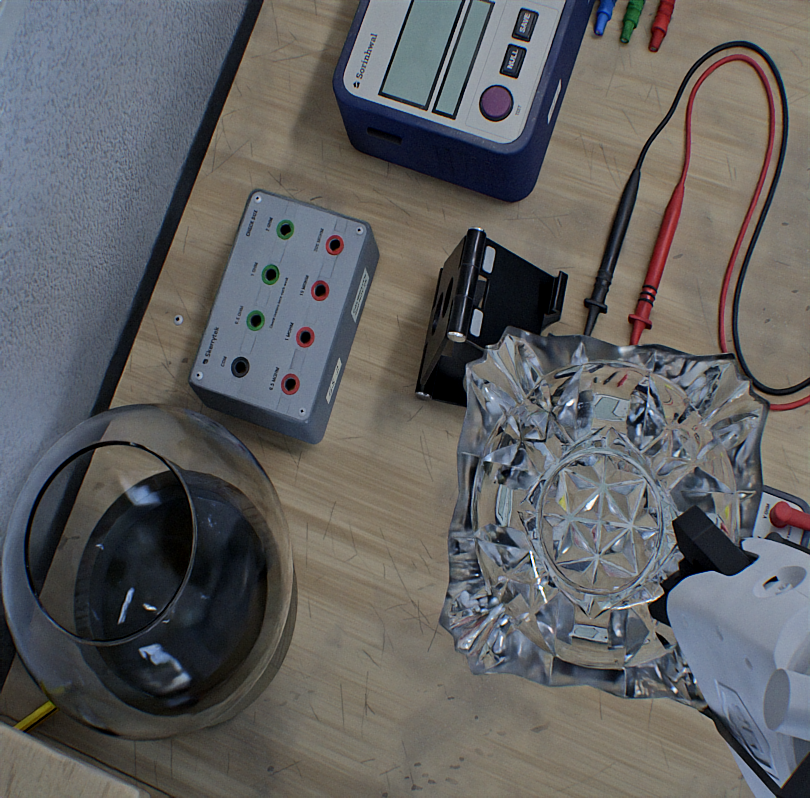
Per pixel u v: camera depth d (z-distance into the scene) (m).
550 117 1.072
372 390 1.069
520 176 1.055
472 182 1.084
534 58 1.040
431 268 1.088
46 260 1.046
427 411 1.058
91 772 0.577
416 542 1.032
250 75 1.157
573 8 1.046
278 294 1.050
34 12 0.939
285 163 1.131
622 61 1.110
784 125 1.071
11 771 0.581
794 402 1.014
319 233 1.058
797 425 1.013
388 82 1.052
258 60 1.160
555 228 1.081
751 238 1.055
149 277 1.230
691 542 0.582
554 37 1.039
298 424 1.022
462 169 1.068
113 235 1.141
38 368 1.080
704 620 0.545
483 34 1.051
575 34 1.081
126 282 1.188
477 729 0.990
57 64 0.985
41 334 1.070
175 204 1.241
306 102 1.143
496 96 1.033
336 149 1.127
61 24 0.976
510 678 0.996
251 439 1.073
